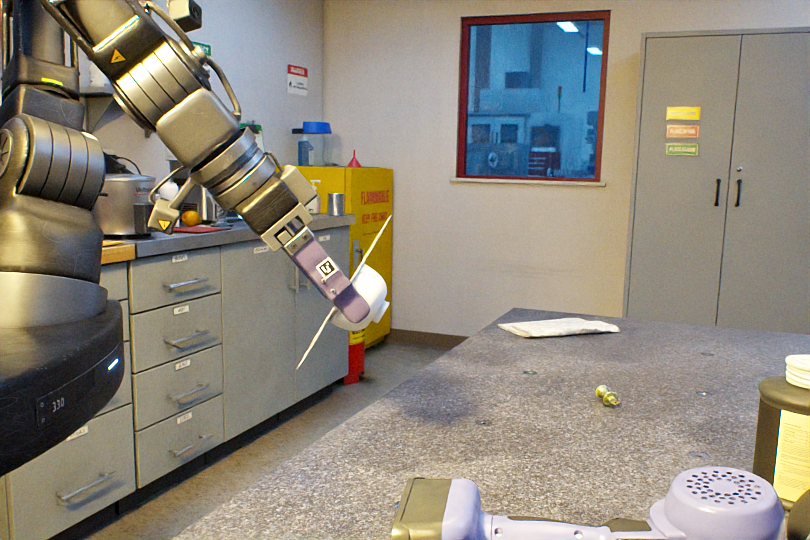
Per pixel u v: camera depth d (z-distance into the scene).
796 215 3.544
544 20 4.307
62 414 0.700
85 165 0.905
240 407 2.955
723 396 0.987
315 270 0.700
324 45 4.793
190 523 2.457
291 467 0.729
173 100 0.647
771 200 3.574
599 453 0.782
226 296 2.810
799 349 1.253
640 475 0.729
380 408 0.908
